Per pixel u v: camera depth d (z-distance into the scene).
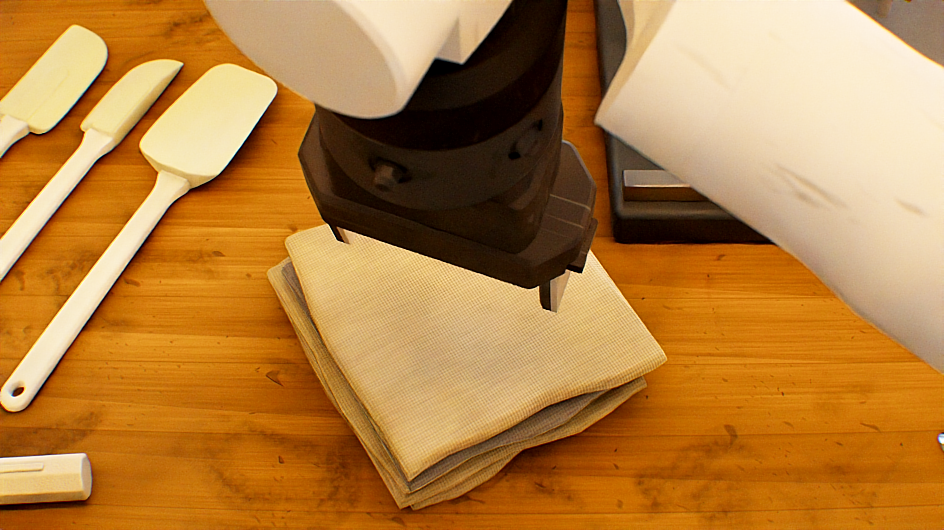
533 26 0.374
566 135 0.757
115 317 0.675
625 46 0.769
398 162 0.401
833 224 0.320
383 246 0.646
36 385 0.639
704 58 0.309
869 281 0.325
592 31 0.816
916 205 0.310
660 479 0.611
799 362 0.653
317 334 0.631
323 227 0.656
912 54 0.325
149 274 0.693
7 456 0.619
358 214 0.495
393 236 0.503
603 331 0.613
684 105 0.315
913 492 0.603
